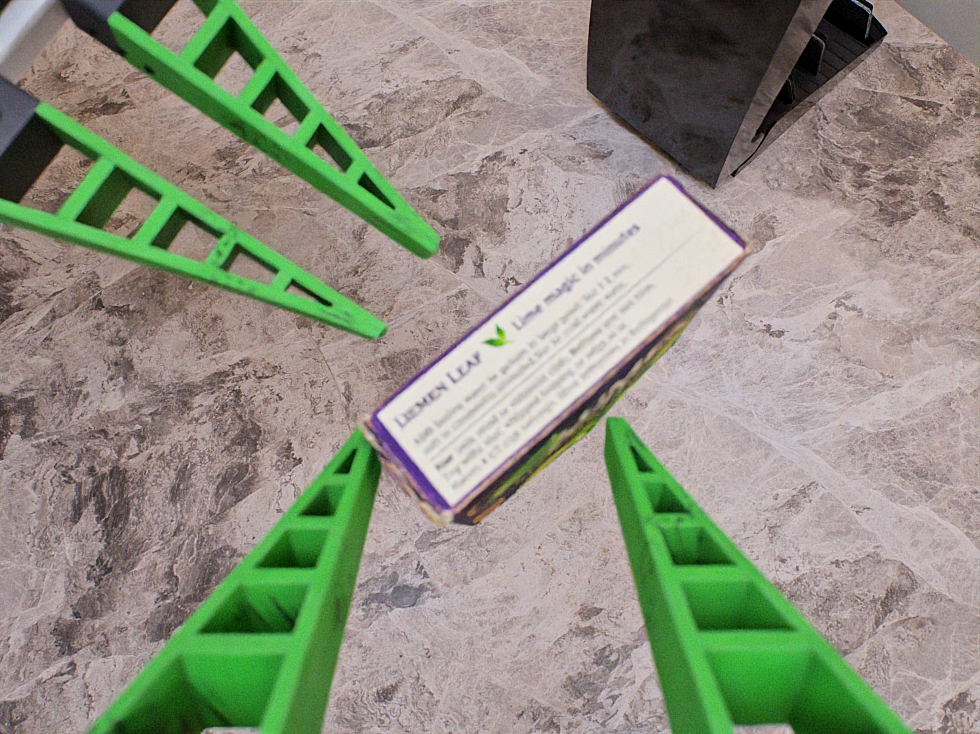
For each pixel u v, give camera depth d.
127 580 0.409
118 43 0.135
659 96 0.440
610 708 0.375
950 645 0.380
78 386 0.456
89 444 0.441
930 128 0.508
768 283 0.466
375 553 0.410
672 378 0.443
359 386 0.449
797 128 0.512
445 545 0.410
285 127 0.529
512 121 0.523
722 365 0.445
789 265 0.470
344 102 0.536
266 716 0.079
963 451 0.419
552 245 0.483
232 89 0.545
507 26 0.559
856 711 0.082
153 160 0.522
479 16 0.564
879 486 0.414
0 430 0.447
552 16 0.561
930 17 0.598
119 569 0.412
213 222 0.134
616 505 0.137
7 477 0.435
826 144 0.506
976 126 0.507
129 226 0.501
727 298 0.463
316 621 0.094
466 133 0.521
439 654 0.388
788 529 0.406
